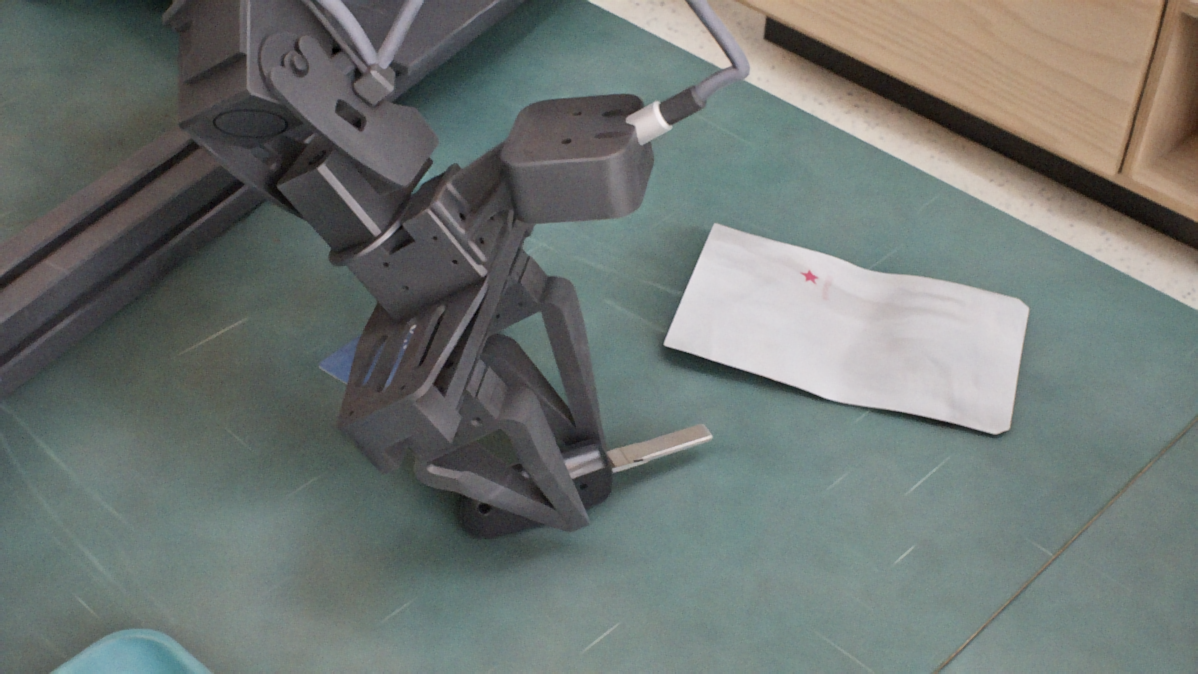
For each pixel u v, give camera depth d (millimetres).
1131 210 2409
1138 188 2311
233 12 592
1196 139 2391
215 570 674
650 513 706
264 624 654
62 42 974
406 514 701
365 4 926
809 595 674
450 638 652
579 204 590
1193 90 2326
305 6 611
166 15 622
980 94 2402
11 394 748
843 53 2655
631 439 739
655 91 955
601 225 857
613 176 582
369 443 604
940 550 695
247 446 728
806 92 2644
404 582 673
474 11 924
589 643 652
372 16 916
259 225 848
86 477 711
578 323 698
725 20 2806
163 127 911
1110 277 838
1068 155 2344
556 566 682
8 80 942
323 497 707
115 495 704
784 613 667
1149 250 2360
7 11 998
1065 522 710
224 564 677
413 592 669
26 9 1001
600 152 581
